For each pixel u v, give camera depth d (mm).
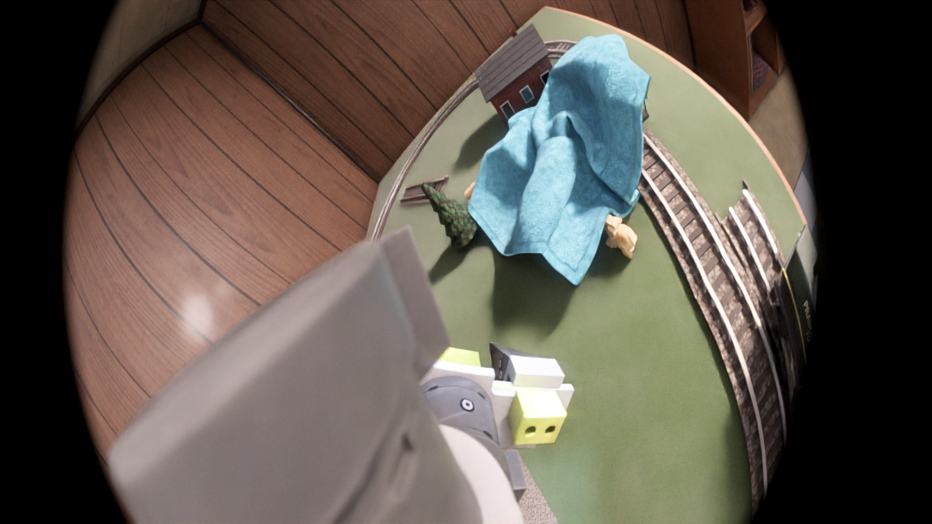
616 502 119
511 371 165
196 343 350
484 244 411
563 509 153
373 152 1094
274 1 592
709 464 59
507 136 361
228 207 541
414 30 765
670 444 105
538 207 257
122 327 149
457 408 108
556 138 268
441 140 772
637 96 167
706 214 137
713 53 370
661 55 228
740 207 95
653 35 601
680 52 583
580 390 202
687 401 108
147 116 275
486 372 133
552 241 254
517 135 356
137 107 224
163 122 345
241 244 550
